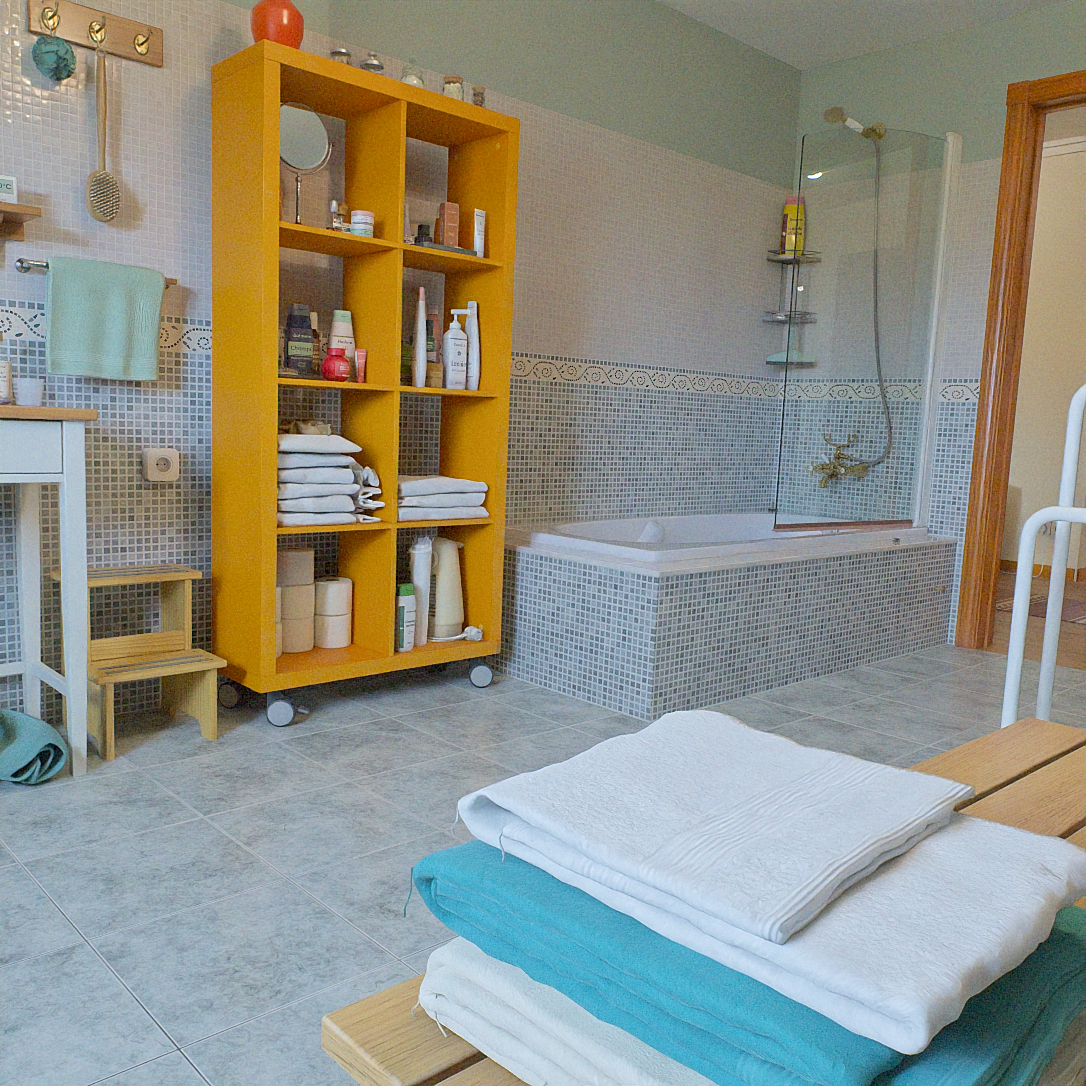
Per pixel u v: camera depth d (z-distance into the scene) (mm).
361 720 2669
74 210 2408
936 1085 435
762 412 4416
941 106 3880
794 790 607
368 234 2601
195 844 1873
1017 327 3778
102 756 2309
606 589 2852
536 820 560
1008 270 3710
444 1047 570
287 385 2586
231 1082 1218
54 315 2331
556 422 3576
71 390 2454
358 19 2863
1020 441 6088
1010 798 1003
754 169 4178
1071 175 5793
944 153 3776
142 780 2180
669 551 2902
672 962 485
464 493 2932
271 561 2488
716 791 601
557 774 612
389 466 2717
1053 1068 535
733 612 2964
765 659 3110
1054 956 546
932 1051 459
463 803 597
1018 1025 483
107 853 1821
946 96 3863
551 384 3537
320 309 2886
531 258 3402
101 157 2392
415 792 2177
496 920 565
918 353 3996
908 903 496
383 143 2651
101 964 1461
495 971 566
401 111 2586
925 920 483
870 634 3544
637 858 519
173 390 2625
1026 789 1031
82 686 2171
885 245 4072
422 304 2772
